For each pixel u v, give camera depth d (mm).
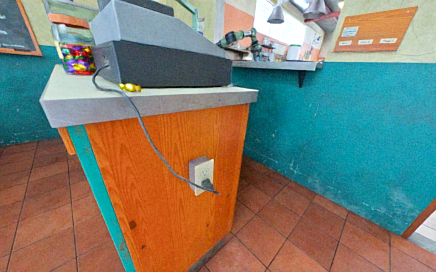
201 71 490
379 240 1038
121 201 368
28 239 884
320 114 1237
